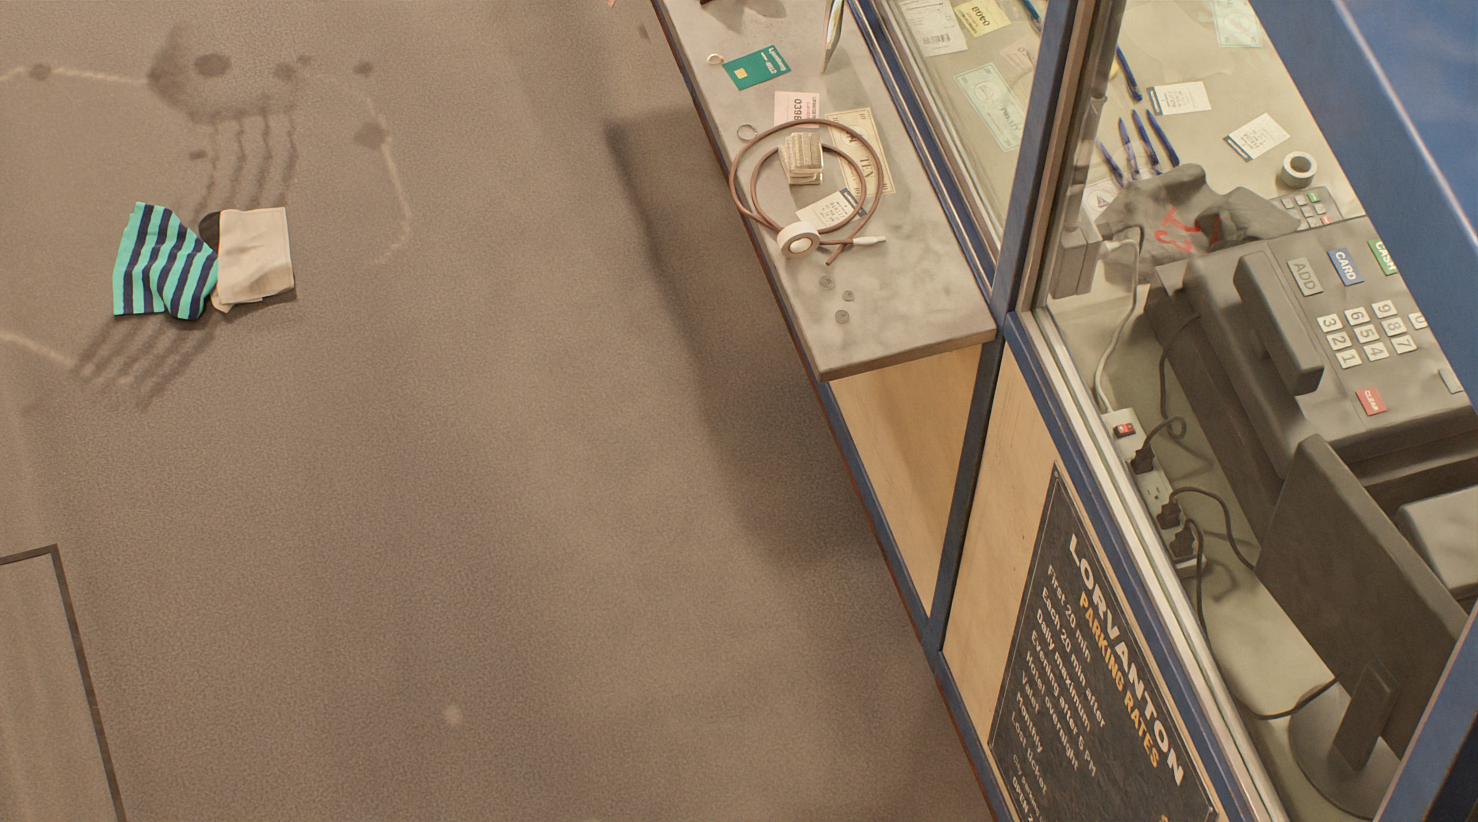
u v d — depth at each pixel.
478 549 5.214
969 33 4.699
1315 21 2.737
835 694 5.088
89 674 5.053
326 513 5.242
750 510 5.278
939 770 5.019
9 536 5.193
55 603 5.125
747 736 5.039
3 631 5.092
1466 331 2.601
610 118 5.738
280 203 5.598
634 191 5.646
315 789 4.956
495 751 5.006
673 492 5.292
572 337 5.462
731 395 5.407
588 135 5.714
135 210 5.551
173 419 5.334
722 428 5.368
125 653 5.079
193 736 5.000
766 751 5.026
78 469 5.271
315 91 5.746
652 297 5.517
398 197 5.617
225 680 5.058
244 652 5.088
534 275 5.533
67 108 5.701
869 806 4.978
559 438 5.344
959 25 4.707
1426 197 2.613
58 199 5.585
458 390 5.390
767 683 5.095
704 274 5.549
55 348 5.406
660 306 5.506
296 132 5.691
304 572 5.177
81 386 5.364
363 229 5.574
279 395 5.370
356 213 5.594
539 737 5.023
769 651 5.128
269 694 5.047
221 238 5.532
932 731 5.058
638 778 4.990
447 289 5.509
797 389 5.419
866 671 5.114
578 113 5.741
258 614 5.129
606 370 5.426
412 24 5.844
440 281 5.518
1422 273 2.654
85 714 5.014
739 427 5.371
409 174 5.647
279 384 5.383
